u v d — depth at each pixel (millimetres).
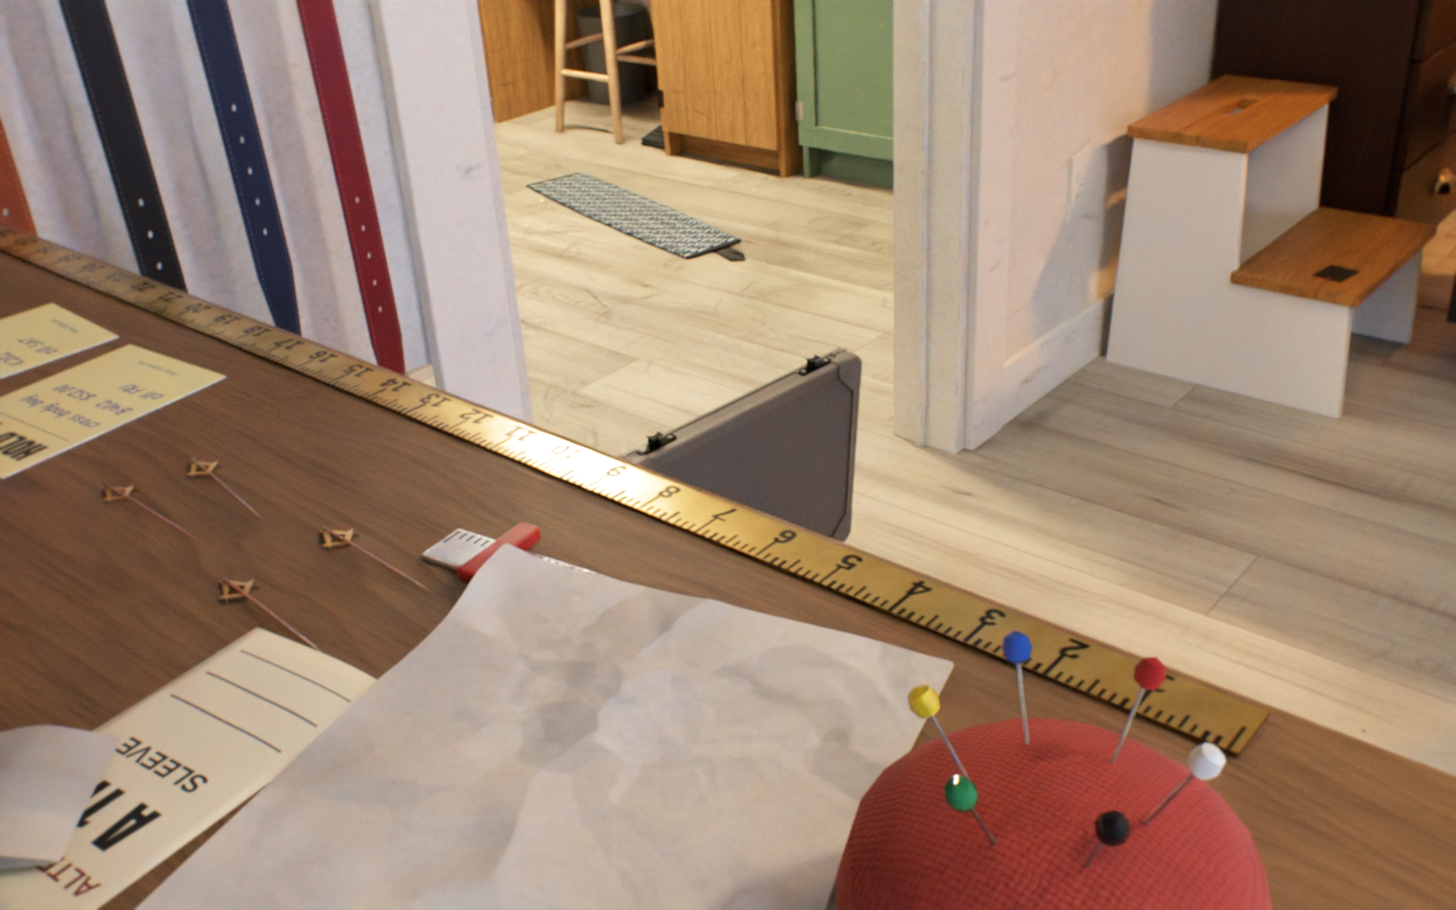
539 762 356
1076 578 1941
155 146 1109
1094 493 2142
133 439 540
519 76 4363
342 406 555
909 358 2263
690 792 344
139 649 414
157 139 1109
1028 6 2081
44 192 1052
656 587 426
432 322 1352
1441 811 323
